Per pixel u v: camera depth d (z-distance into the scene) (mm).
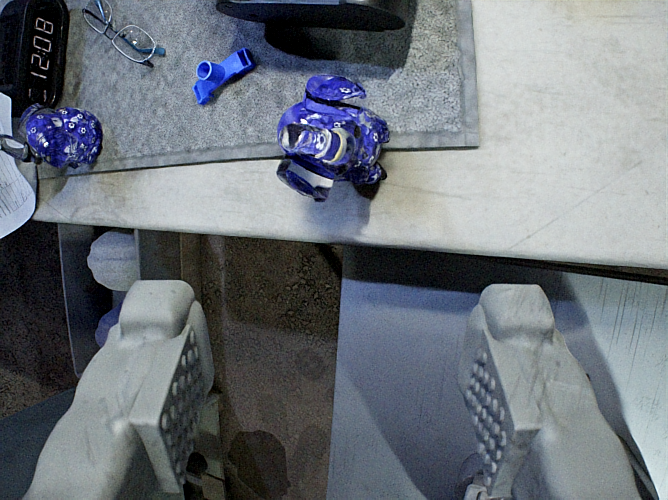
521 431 72
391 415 491
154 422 73
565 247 292
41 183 521
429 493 484
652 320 365
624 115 262
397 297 469
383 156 337
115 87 438
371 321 485
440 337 456
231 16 336
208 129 394
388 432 495
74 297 1323
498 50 291
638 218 268
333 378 1238
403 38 313
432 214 328
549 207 293
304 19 317
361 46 327
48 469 63
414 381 474
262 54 362
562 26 270
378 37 321
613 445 66
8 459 927
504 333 92
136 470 72
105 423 73
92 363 88
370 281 480
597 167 275
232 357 1376
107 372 86
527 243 302
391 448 496
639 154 262
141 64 419
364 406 503
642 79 253
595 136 273
